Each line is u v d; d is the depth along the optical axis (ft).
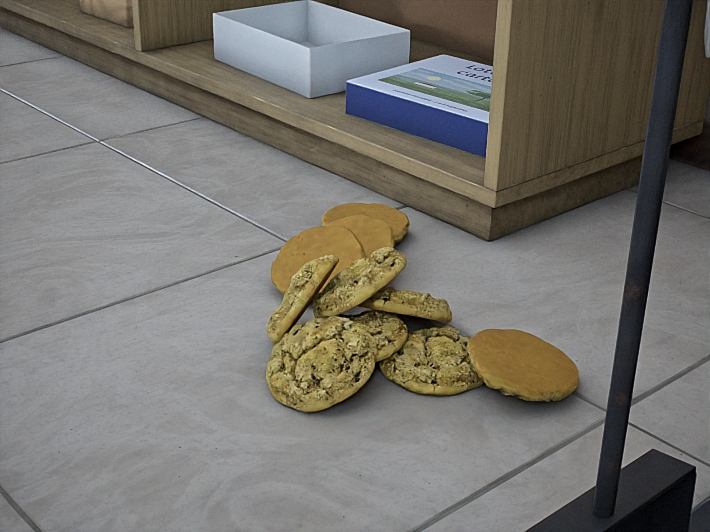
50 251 3.927
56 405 3.020
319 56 4.744
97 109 5.448
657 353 3.349
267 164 4.784
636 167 4.590
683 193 4.570
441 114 4.231
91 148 4.925
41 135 5.072
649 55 4.183
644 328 3.493
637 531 1.567
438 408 3.045
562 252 4.008
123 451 2.830
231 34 5.178
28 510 2.606
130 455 2.815
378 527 2.575
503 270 3.859
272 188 4.526
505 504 2.665
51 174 4.621
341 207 4.139
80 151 4.886
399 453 2.847
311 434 2.918
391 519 2.603
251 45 5.062
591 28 3.873
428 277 3.795
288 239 4.063
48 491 2.673
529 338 3.220
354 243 3.641
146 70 5.670
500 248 4.028
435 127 4.274
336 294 3.182
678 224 4.269
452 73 4.681
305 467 2.784
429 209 4.277
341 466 2.791
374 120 4.501
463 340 3.299
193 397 3.071
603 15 3.894
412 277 3.793
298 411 3.017
